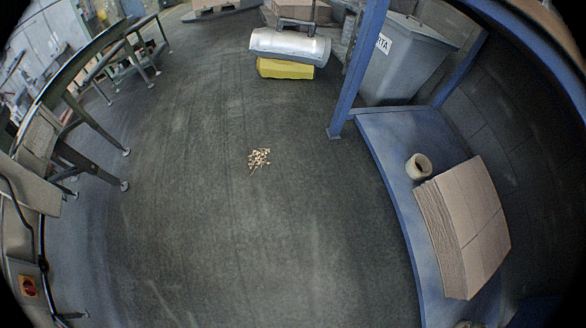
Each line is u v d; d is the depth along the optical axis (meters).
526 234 0.277
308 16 1.444
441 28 0.570
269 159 0.846
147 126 0.940
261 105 1.014
